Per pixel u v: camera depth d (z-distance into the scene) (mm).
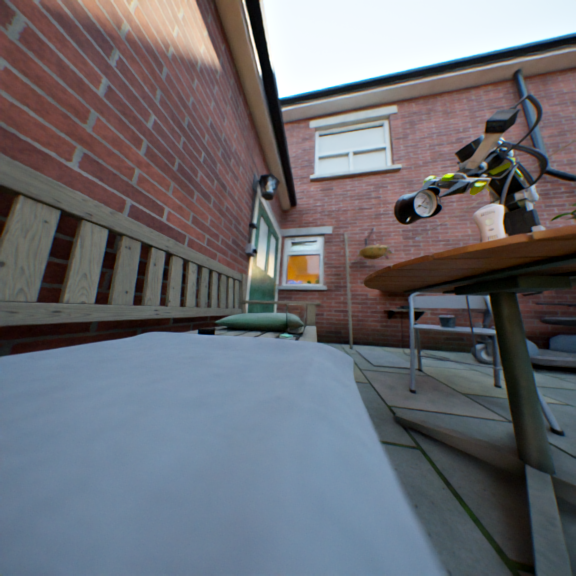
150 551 54
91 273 349
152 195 543
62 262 354
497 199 562
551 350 1413
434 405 718
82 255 337
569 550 281
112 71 431
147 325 537
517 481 397
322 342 2057
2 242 253
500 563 264
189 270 630
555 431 565
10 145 291
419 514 325
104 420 116
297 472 75
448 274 434
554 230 217
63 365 217
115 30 435
